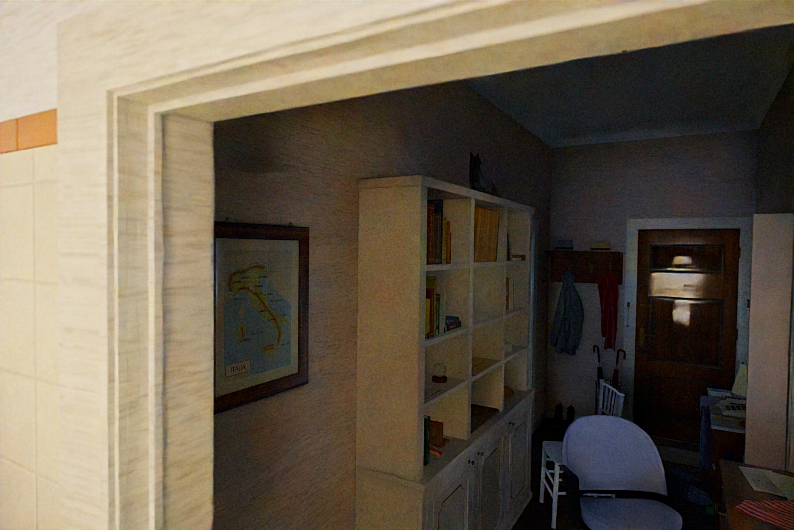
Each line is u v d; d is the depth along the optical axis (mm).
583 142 5354
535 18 420
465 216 2725
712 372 4809
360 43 476
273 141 1884
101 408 665
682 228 4911
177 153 734
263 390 1859
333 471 2260
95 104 661
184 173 745
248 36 517
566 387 5499
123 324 671
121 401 672
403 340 2263
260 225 1816
